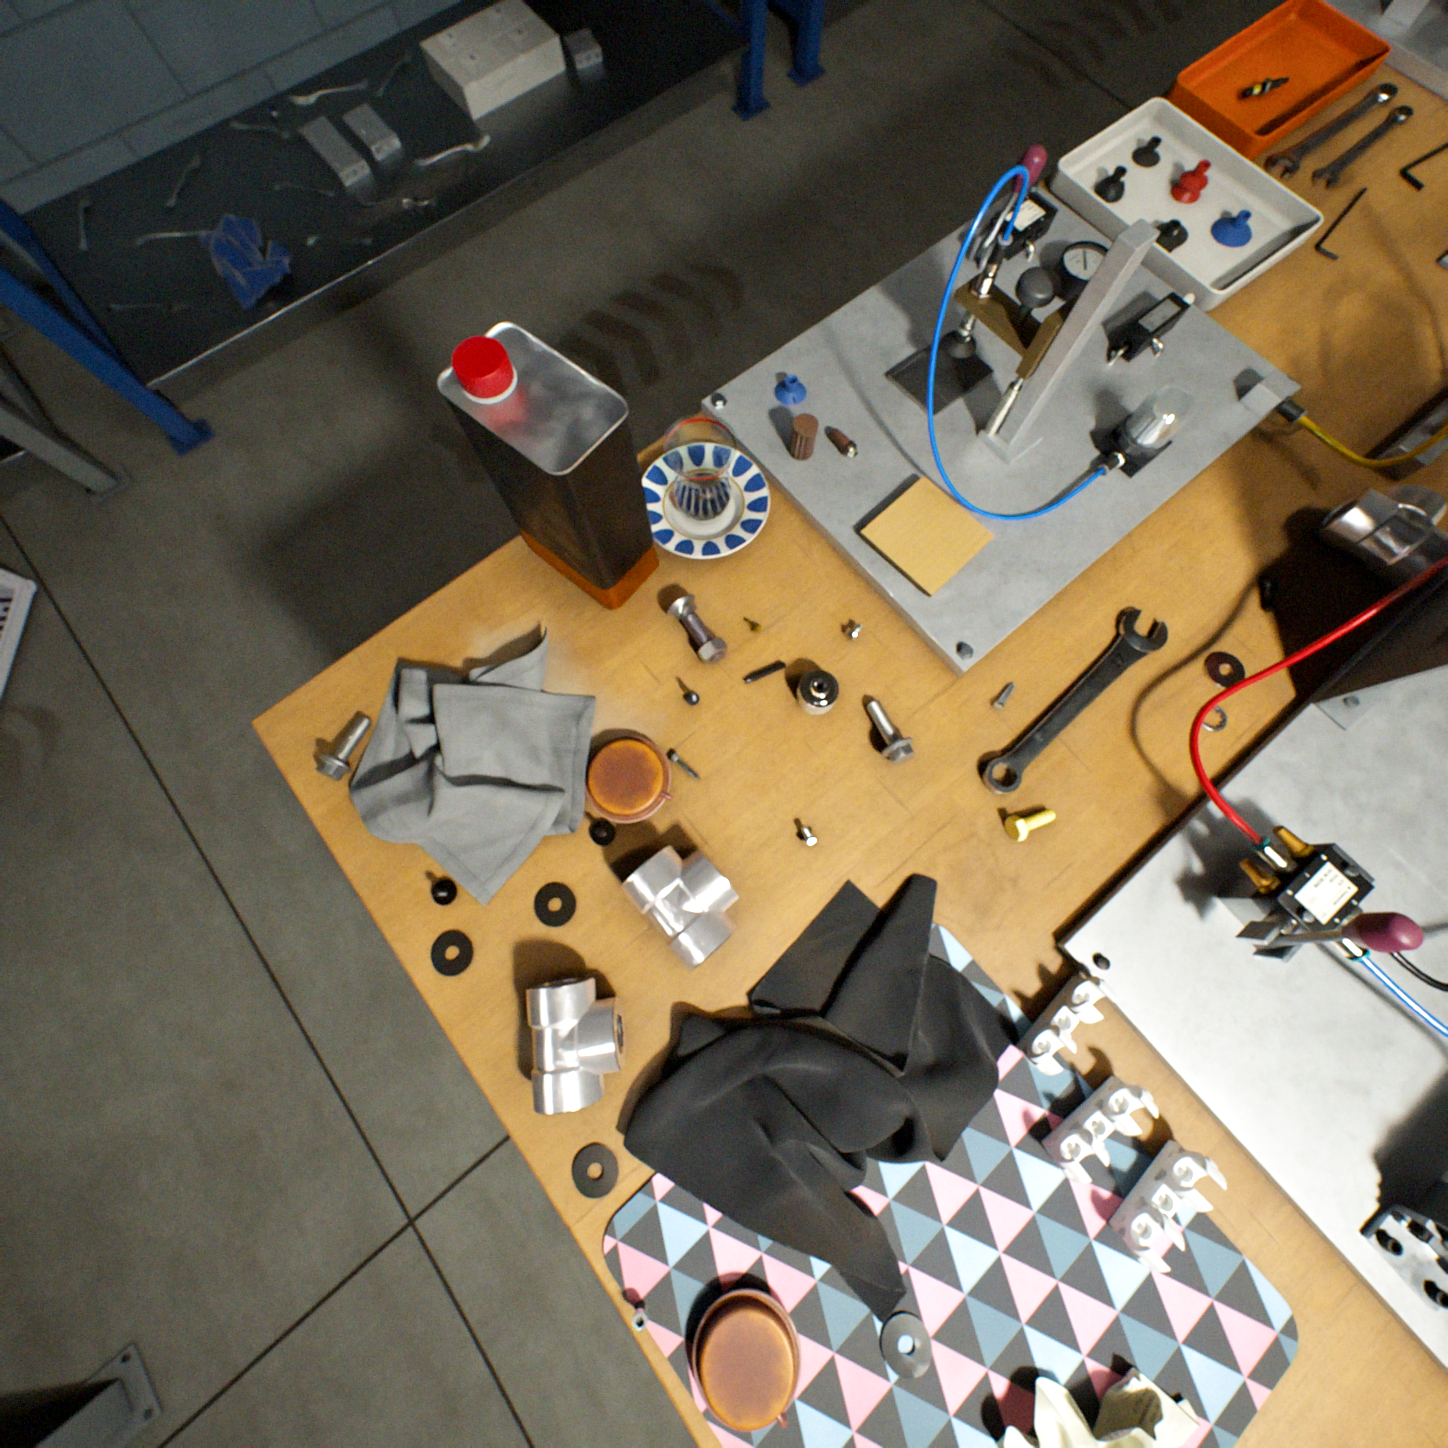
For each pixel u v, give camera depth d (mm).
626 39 1790
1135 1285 417
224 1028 1270
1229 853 480
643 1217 429
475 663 539
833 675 512
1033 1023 461
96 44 1538
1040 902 483
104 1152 1217
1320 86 706
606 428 376
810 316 1736
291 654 1483
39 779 1409
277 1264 1165
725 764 514
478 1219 1179
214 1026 1271
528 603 553
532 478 397
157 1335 1142
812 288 1763
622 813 485
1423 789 492
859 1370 406
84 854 1365
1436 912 468
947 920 481
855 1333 411
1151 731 518
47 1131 1228
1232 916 468
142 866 1357
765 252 1799
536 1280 1153
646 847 497
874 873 490
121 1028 1273
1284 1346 409
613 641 543
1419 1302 407
